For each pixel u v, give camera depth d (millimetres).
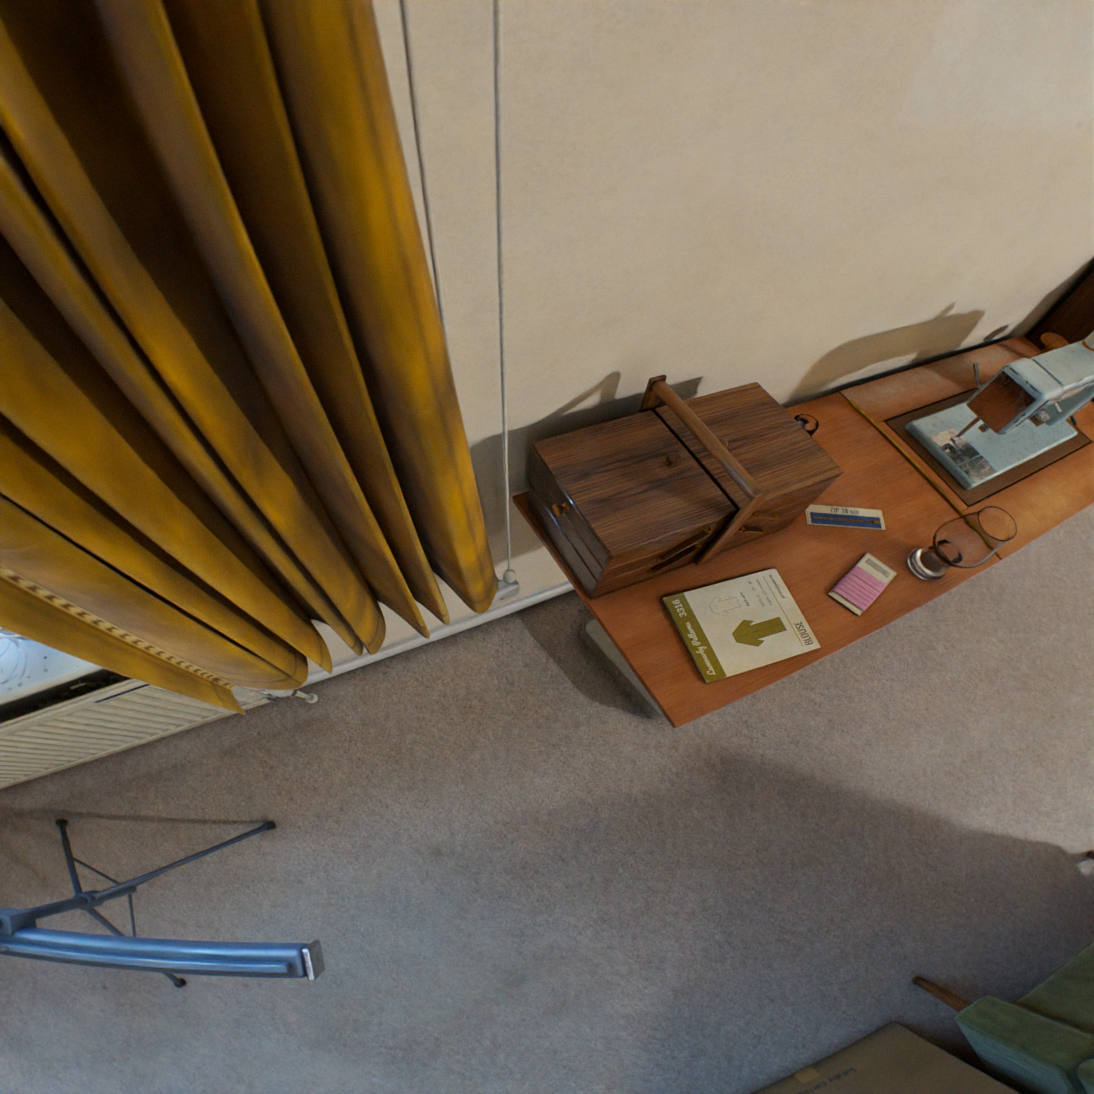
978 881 1232
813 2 308
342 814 1337
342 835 1311
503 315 362
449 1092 978
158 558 412
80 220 168
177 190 222
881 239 658
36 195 161
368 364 370
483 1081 997
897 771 1397
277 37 140
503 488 925
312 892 1235
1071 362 770
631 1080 1000
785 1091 924
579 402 776
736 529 732
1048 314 1163
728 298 674
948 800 1351
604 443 735
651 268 575
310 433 365
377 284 253
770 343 817
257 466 357
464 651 1554
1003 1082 755
